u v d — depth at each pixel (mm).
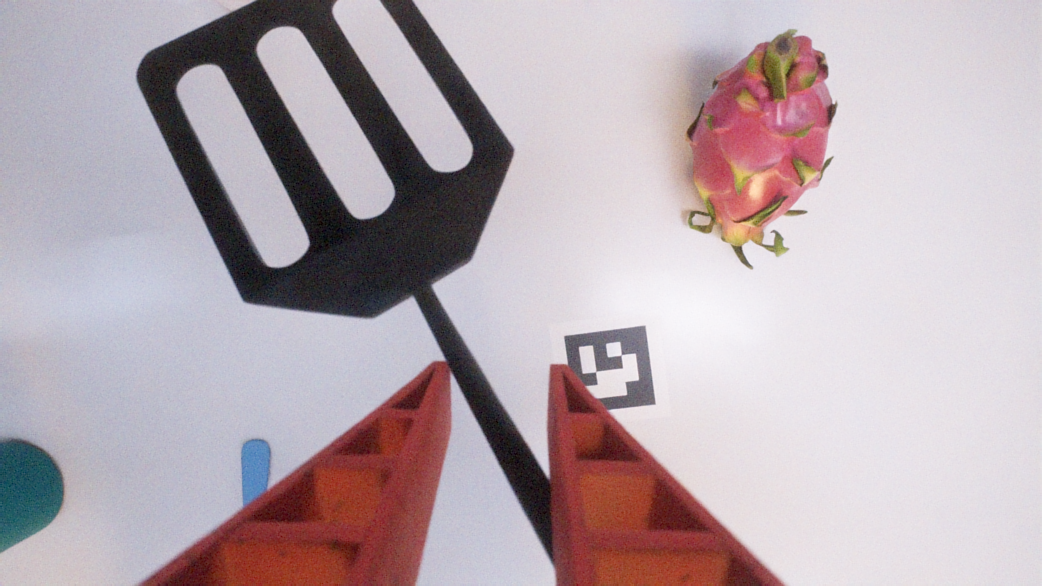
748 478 326
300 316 343
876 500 320
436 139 322
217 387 354
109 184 346
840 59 296
